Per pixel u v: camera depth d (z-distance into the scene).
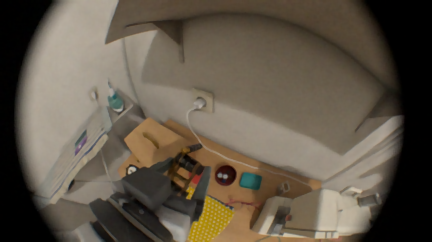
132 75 0.589
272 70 0.184
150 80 0.475
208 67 0.272
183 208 0.058
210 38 0.211
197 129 0.489
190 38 0.234
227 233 0.167
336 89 0.082
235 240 0.137
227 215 0.226
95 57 0.253
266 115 0.261
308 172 0.246
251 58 0.196
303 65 0.127
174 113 0.522
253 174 0.333
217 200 0.276
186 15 0.151
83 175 0.242
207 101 0.337
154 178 0.065
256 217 0.202
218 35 0.196
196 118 0.442
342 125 0.091
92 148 0.209
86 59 0.190
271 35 0.133
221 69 0.256
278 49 0.145
